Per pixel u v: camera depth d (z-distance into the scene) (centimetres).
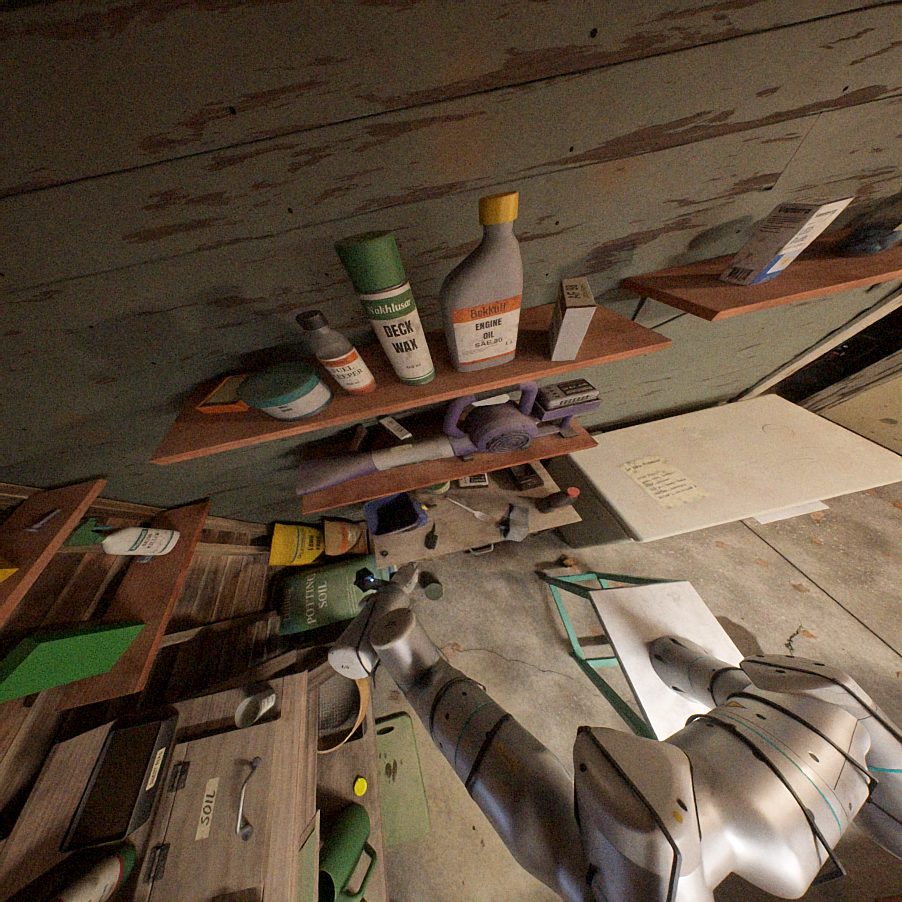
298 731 63.6
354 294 44.8
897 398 152.3
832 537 138.7
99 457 67.7
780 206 36.4
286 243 36.6
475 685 42.7
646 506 87.3
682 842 20.2
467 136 31.0
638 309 61.7
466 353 37.3
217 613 112.0
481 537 93.8
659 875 19.6
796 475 87.0
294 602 123.9
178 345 45.9
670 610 70.9
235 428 40.6
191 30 22.3
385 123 29.0
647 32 27.0
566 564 145.4
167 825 55.5
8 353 41.0
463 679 43.3
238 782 58.0
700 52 29.3
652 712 59.5
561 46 26.6
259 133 27.4
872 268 41.4
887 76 34.0
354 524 169.1
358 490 70.2
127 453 68.5
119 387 51.1
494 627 134.1
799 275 43.2
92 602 79.4
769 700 33.0
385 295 27.2
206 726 66.6
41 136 25.0
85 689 63.5
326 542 139.5
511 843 26.0
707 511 83.5
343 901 69.3
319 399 38.9
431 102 28.4
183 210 31.4
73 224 30.6
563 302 34.4
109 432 60.6
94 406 53.5
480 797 29.7
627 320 45.0
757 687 36.2
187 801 57.2
